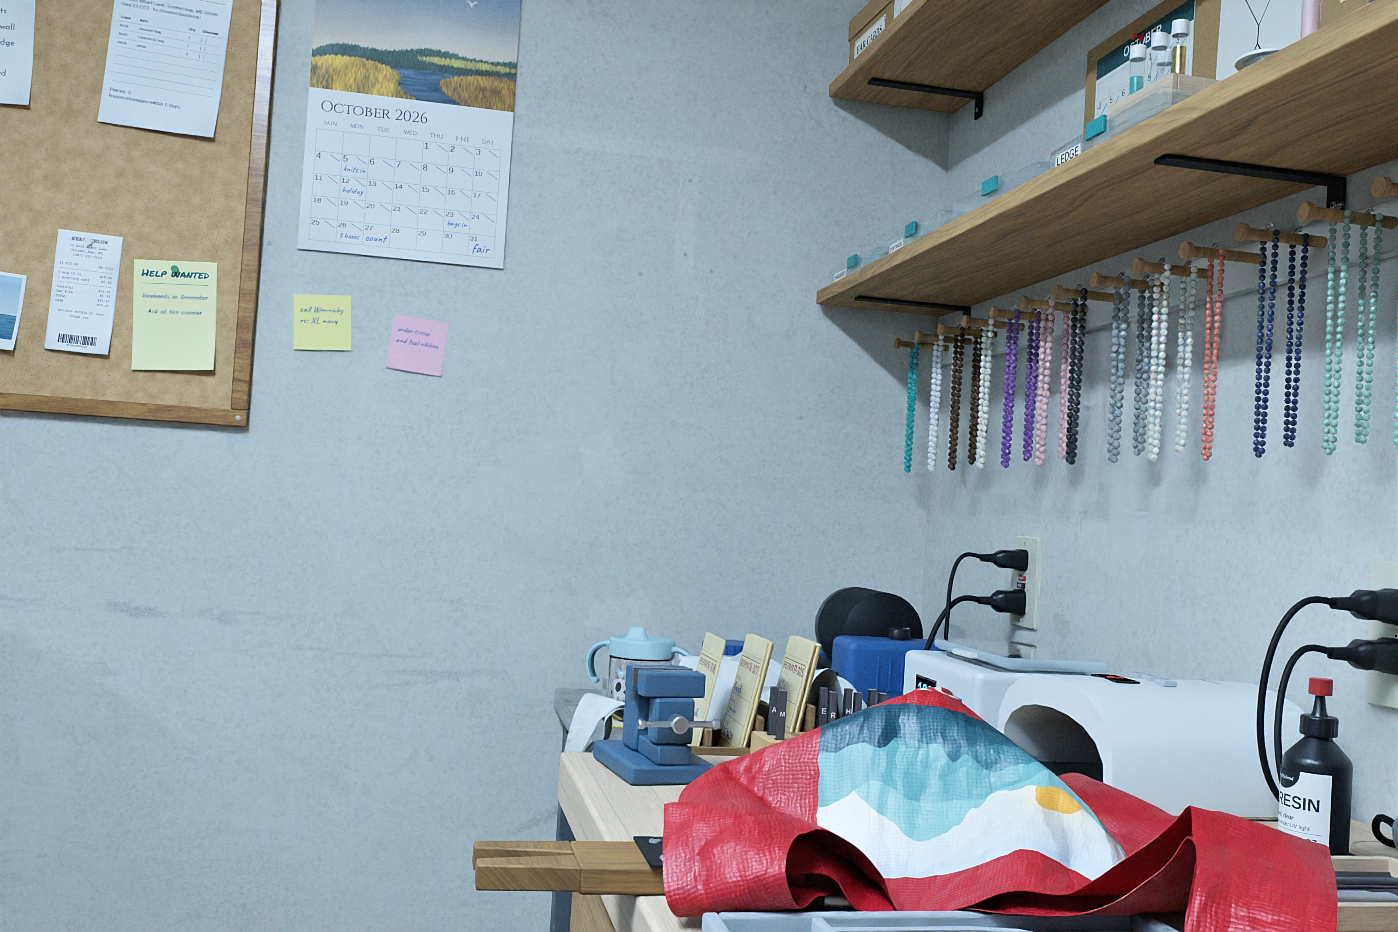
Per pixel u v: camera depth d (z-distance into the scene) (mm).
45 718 1734
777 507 1948
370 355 1829
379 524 1828
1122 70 1483
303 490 1807
